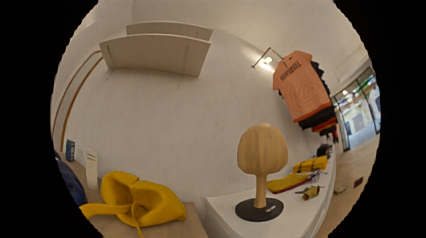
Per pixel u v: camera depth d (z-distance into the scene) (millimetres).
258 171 204
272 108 774
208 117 501
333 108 310
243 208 194
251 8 836
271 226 84
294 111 587
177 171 340
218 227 158
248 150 242
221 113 541
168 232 79
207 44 379
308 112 456
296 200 152
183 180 331
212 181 371
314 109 413
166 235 66
